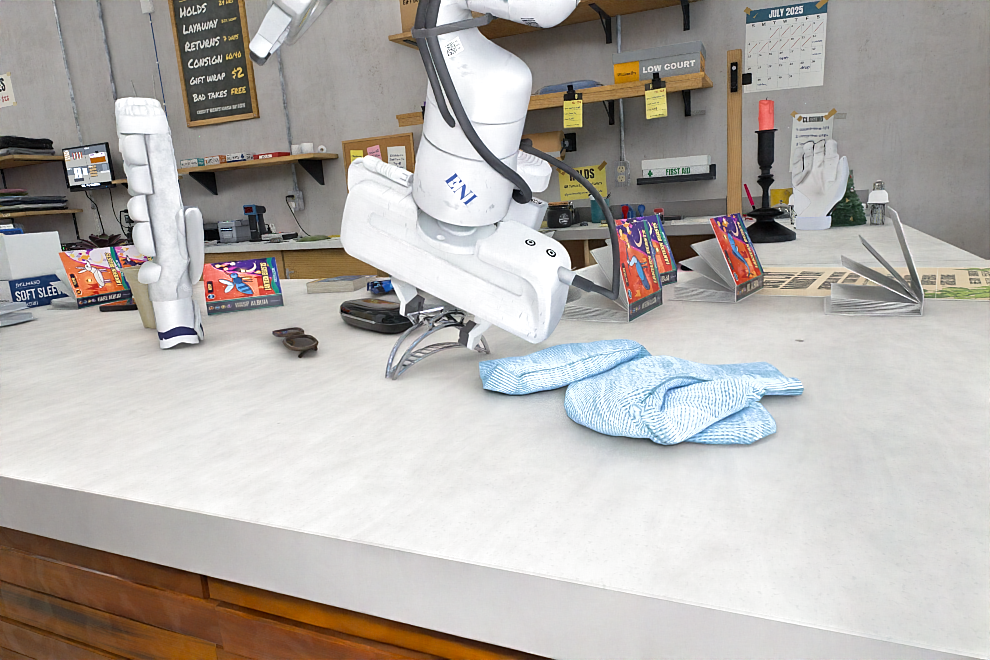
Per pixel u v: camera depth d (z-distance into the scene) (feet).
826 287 2.714
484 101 1.346
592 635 0.813
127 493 1.165
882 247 3.945
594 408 1.232
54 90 13.621
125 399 1.788
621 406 1.164
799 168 5.553
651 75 8.045
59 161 14.026
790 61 8.084
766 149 4.695
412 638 1.024
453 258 1.676
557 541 0.900
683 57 7.867
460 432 1.347
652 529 0.913
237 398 1.717
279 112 11.403
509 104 1.368
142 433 1.490
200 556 1.097
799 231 5.456
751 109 8.379
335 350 2.208
